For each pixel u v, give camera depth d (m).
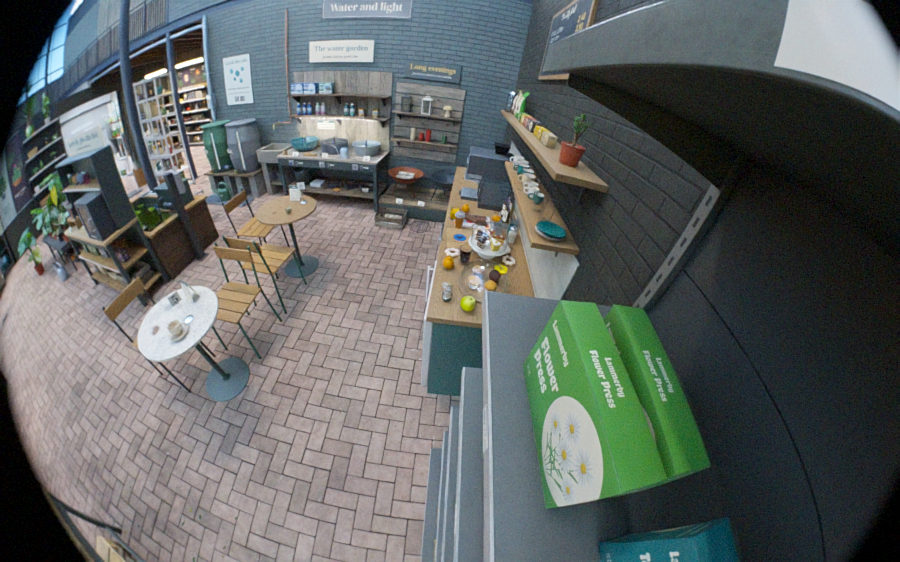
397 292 2.610
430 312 1.297
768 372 0.252
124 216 1.332
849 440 0.091
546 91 1.758
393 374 1.924
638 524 0.229
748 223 0.322
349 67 2.960
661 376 0.243
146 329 0.941
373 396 1.753
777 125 0.090
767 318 0.272
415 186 4.168
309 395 1.639
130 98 1.659
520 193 1.457
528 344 0.453
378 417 1.641
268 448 1.276
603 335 0.282
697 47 0.065
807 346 0.197
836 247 0.166
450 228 1.951
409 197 3.807
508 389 0.380
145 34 1.776
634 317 0.314
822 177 0.109
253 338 1.858
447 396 1.862
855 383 0.111
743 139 0.199
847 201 0.100
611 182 0.870
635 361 0.263
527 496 0.262
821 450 0.127
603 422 0.199
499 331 0.467
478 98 3.291
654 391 0.228
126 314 1.522
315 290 2.417
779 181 0.258
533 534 0.225
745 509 0.197
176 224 1.998
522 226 2.032
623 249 0.772
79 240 1.103
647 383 0.236
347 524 1.076
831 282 0.173
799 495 0.126
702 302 0.412
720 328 0.361
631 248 0.731
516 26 2.648
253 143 3.200
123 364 1.192
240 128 2.923
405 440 1.556
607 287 0.836
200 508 0.812
